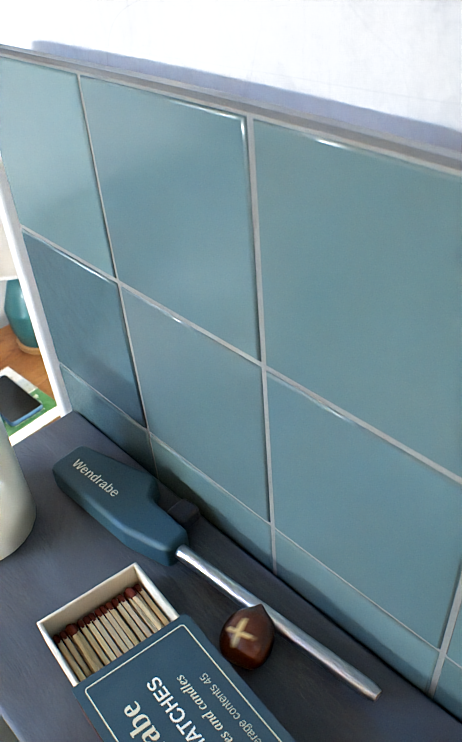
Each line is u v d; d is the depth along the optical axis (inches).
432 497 9.57
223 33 10.05
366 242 8.19
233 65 10.23
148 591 14.02
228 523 15.34
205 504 15.78
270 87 9.90
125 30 11.72
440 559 10.11
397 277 8.09
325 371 10.02
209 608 14.06
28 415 52.03
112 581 13.83
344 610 13.21
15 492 15.07
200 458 14.76
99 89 10.81
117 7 11.57
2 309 66.40
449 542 9.76
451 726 11.74
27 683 12.95
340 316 9.19
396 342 8.63
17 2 13.91
